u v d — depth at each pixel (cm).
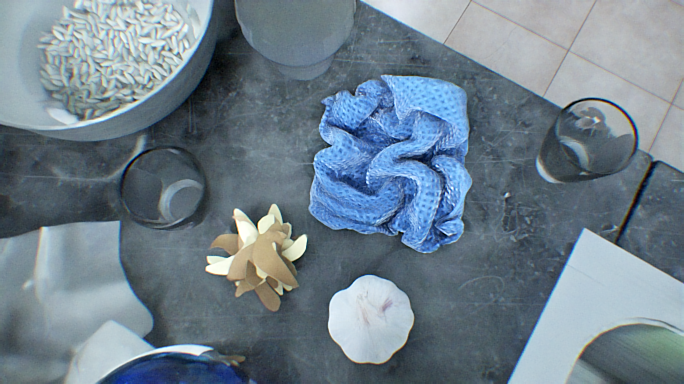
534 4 134.4
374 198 30.4
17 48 33.0
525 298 31.1
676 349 33.0
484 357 30.1
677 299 31.1
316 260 31.6
